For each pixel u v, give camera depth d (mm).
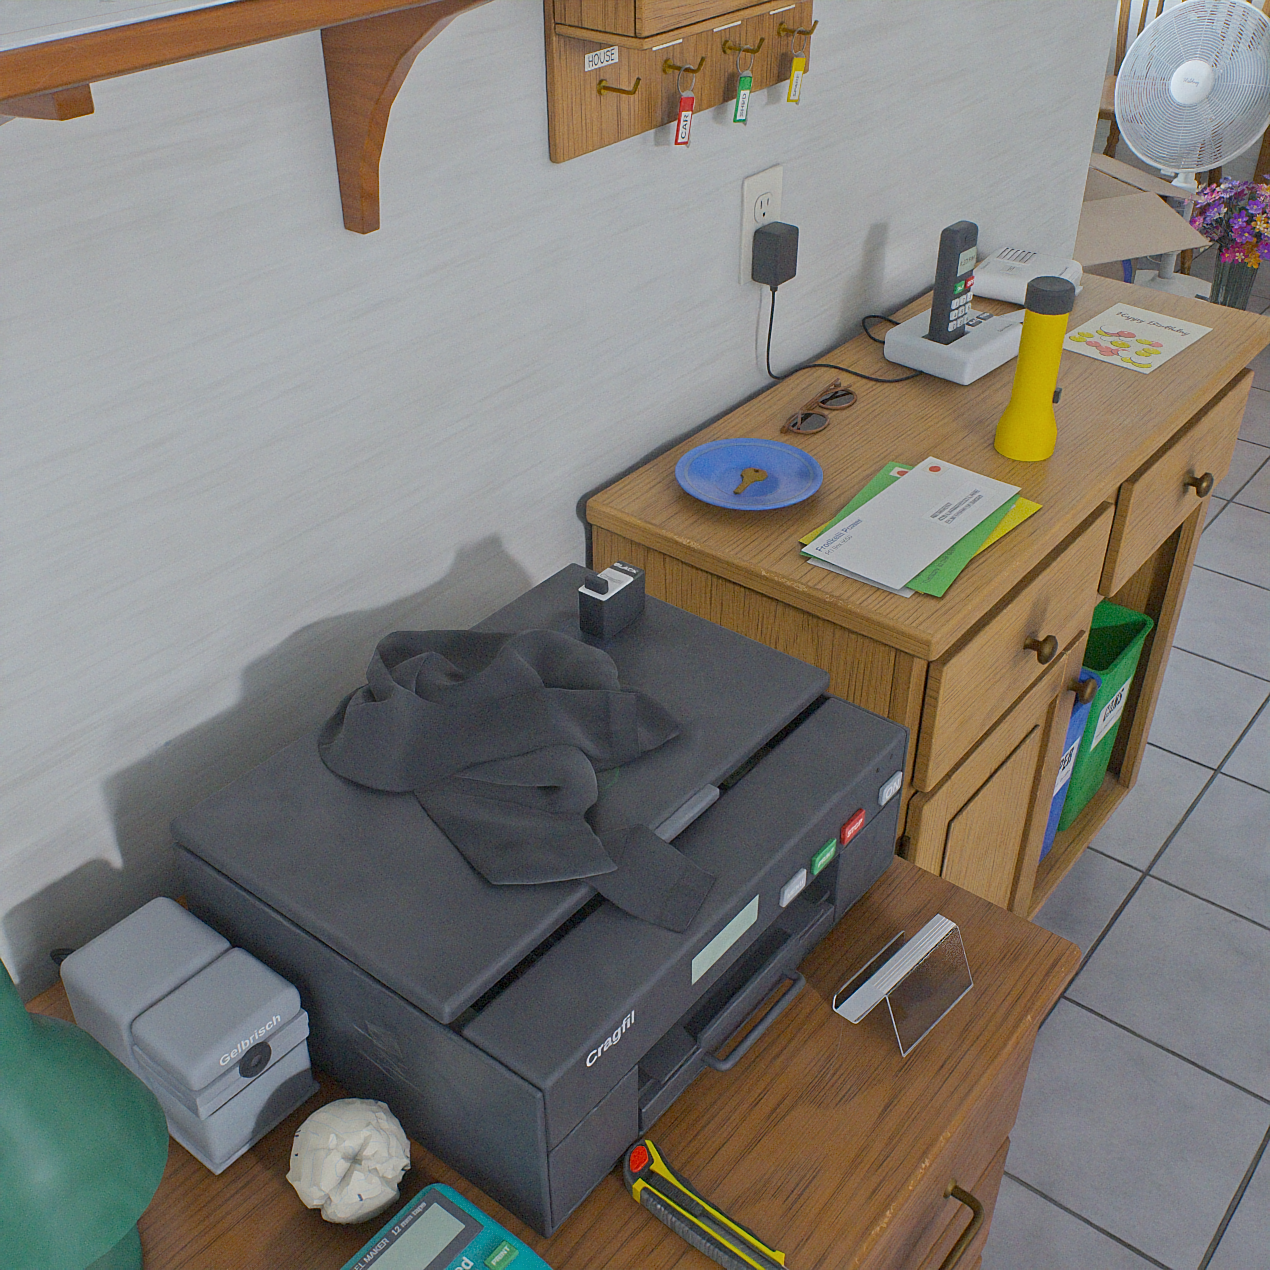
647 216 1378
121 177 925
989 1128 1116
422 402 1223
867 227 1729
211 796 997
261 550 1138
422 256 1161
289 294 1067
